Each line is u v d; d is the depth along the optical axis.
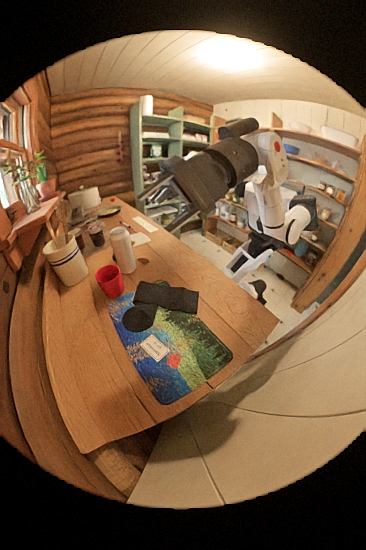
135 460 0.137
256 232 0.726
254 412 0.219
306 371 0.207
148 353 0.308
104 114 0.774
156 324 0.370
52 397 0.138
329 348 0.189
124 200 1.640
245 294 0.453
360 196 0.410
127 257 0.466
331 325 0.255
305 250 1.298
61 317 0.352
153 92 0.771
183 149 1.570
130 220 0.888
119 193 1.557
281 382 0.267
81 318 0.365
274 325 0.359
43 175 0.378
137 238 0.706
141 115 0.816
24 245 0.256
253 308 0.410
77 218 0.785
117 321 0.369
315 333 0.327
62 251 0.367
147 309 0.383
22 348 0.150
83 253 0.618
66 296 0.420
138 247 0.646
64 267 0.398
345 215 0.648
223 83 0.548
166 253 0.613
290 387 0.206
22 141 0.224
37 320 0.254
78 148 0.898
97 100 0.585
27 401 0.075
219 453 0.116
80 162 1.020
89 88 0.410
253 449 0.085
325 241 1.086
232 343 0.330
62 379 0.180
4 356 0.091
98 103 0.625
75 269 0.436
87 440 0.090
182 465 0.106
